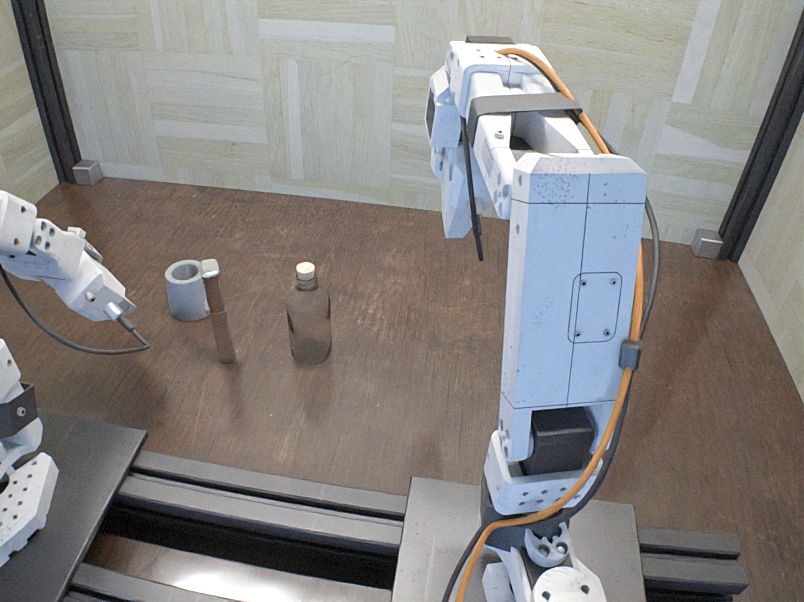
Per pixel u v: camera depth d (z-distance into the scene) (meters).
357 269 0.669
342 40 0.650
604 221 0.241
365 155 0.740
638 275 0.272
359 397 0.523
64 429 0.417
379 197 0.776
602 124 0.672
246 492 0.403
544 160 0.233
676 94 0.636
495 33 0.624
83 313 0.423
